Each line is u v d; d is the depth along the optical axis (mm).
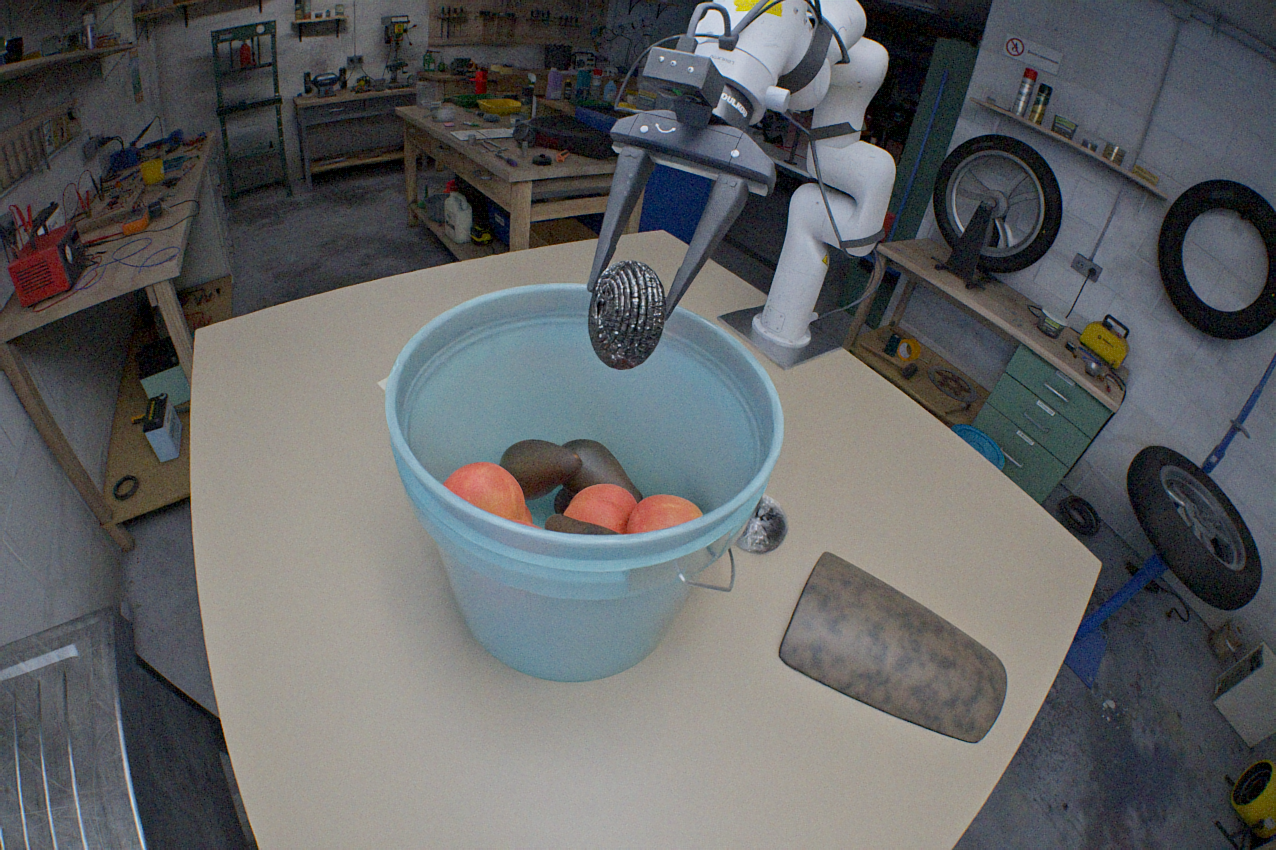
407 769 399
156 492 1317
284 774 364
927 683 485
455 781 400
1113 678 1363
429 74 3952
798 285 948
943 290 2008
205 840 354
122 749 302
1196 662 1374
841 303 3233
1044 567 669
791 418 863
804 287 947
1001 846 960
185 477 1388
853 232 815
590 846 373
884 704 491
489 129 2382
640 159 370
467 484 458
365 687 450
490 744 433
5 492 698
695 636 551
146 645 1088
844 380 977
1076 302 1931
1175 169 1310
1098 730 1207
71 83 1156
